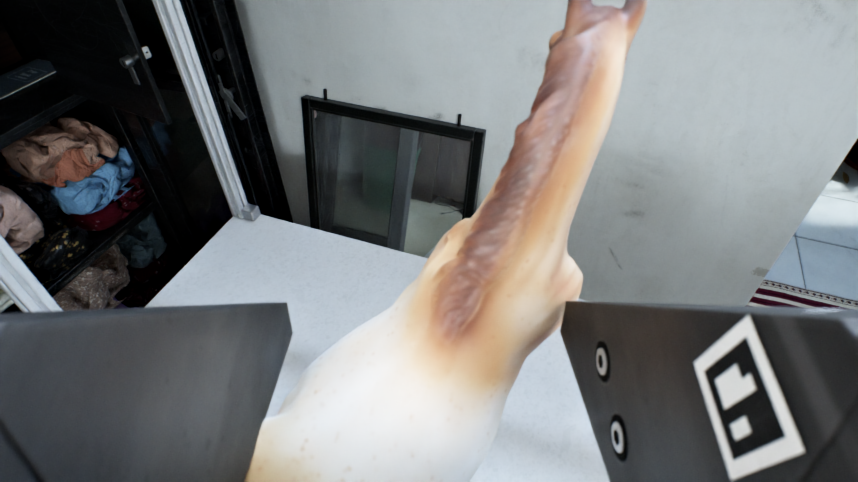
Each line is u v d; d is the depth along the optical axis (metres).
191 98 0.629
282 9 0.905
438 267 0.122
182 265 1.425
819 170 0.752
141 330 0.065
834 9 0.621
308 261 0.699
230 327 0.094
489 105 0.882
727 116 0.750
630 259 0.992
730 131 0.762
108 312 0.068
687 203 0.867
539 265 0.118
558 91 0.108
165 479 0.070
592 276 1.057
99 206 1.117
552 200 0.112
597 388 0.108
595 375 0.110
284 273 0.683
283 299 0.651
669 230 0.916
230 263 0.697
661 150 0.822
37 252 1.031
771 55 0.678
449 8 0.795
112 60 0.829
